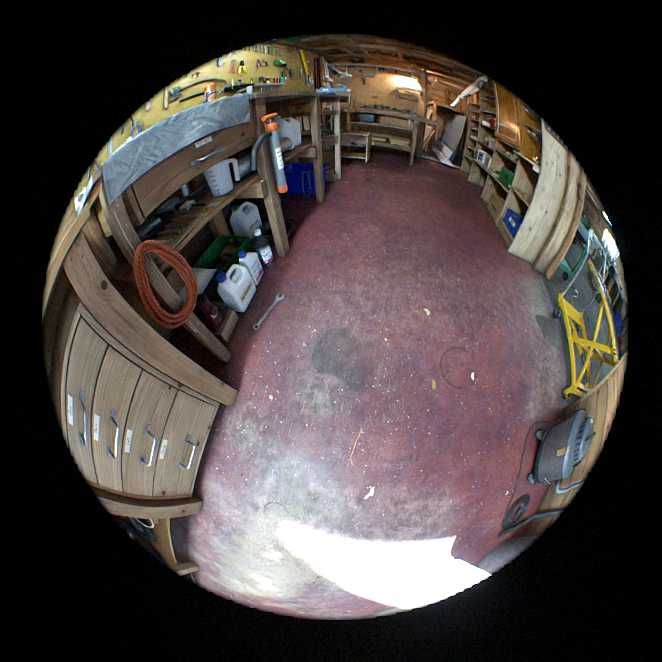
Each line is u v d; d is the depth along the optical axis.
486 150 1.586
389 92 1.595
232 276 0.911
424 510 0.547
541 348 0.863
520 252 1.242
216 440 0.700
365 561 0.427
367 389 0.816
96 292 0.185
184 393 0.530
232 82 0.403
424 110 1.726
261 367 0.867
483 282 1.110
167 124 0.178
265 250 1.062
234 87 0.464
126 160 0.139
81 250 0.110
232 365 0.871
